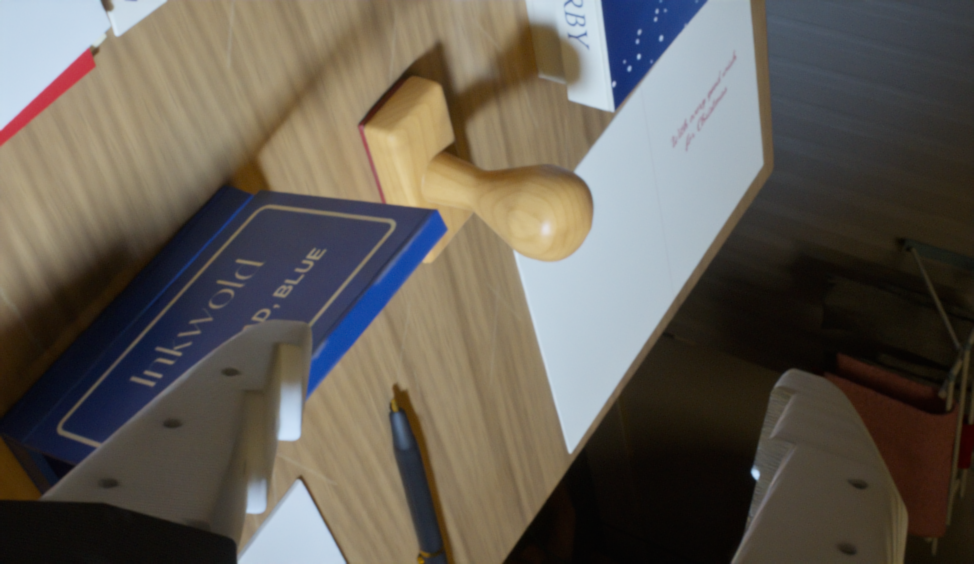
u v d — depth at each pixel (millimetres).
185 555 107
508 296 602
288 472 507
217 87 416
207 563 107
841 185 1631
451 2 501
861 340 1806
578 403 692
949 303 1666
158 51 392
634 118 647
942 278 1644
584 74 545
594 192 636
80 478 116
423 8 489
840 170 1615
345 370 517
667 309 751
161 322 390
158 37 390
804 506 122
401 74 490
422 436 579
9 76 343
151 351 381
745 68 736
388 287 366
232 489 125
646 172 675
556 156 599
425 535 589
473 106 534
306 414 505
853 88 1523
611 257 672
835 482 126
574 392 684
